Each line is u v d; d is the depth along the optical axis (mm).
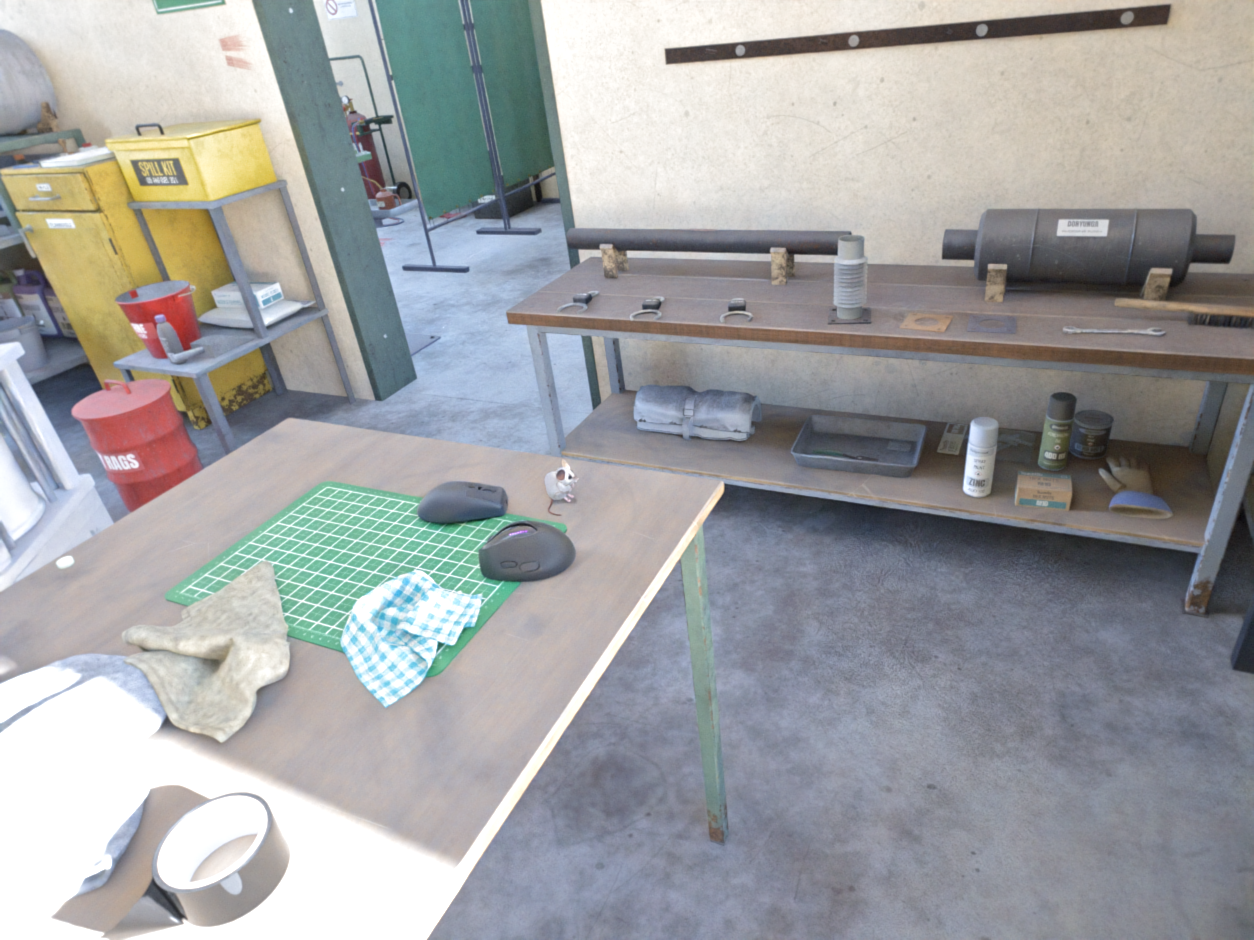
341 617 980
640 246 2349
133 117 3239
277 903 669
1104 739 1641
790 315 2015
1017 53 1916
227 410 3523
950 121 2046
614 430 2586
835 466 2229
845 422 2393
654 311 2127
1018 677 1803
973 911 1376
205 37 2887
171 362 2900
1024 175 2039
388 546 1101
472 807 730
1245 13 1715
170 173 2805
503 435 3082
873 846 1496
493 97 5429
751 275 2315
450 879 672
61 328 3682
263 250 3315
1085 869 1417
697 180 2400
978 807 1541
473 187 5368
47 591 1099
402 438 1383
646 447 2468
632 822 1593
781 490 2228
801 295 2131
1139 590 1998
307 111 2936
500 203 5649
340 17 6514
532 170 5938
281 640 899
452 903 1488
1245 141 1823
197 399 3367
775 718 1776
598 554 1038
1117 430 2262
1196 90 1813
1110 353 1670
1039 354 1730
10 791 766
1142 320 1771
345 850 706
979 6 1900
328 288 3271
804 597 2107
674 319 2078
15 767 775
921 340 1821
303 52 2887
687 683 1893
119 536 1204
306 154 2961
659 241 2315
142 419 2706
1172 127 1865
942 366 2377
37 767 775
